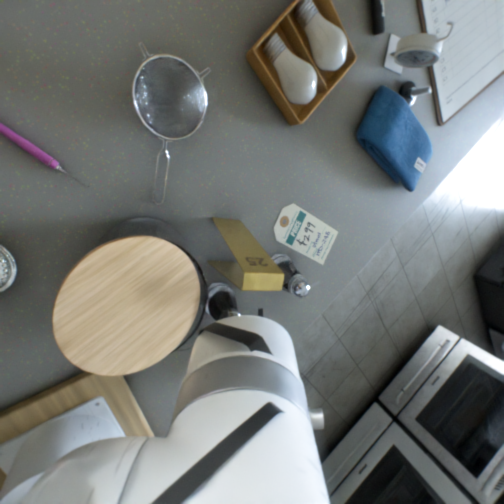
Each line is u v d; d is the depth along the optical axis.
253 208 0.417
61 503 0.088
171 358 0.426
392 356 2.212
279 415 0.124
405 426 1.965
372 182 0.497
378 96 0.437
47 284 0.334
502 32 0.526
